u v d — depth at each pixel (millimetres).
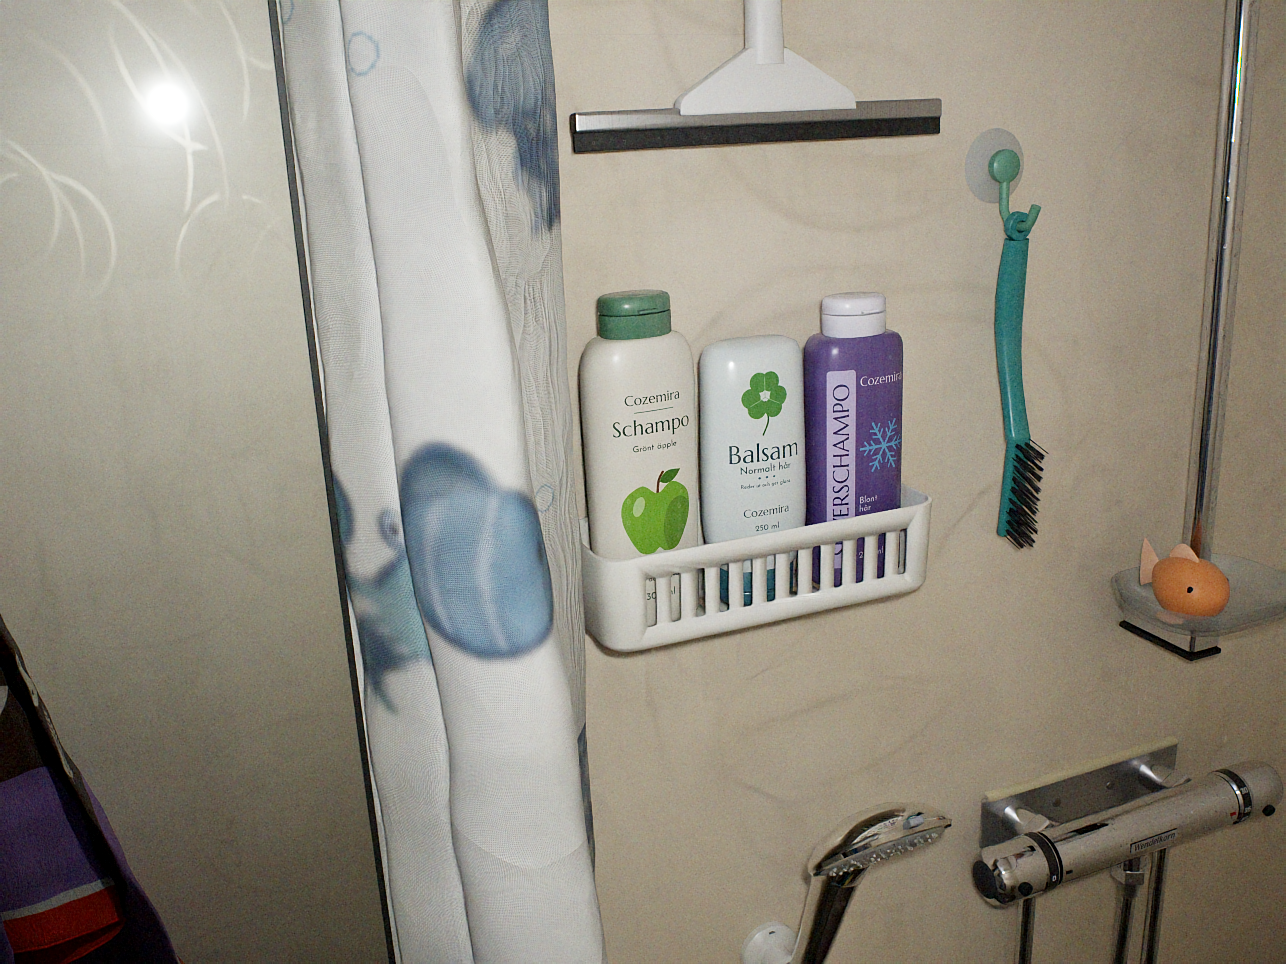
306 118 500
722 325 788
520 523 508
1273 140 934
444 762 569
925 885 992
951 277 848
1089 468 945
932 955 1017
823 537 743
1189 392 967
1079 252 887
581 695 680
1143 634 976
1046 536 945
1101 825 949
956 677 946
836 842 719
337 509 553
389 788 592
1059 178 863
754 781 895
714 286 779
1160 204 906
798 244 795
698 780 874
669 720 851
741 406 726
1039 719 994
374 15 459
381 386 518
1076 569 967
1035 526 938
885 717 928
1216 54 891
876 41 779
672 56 729
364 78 468
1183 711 1063
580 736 683
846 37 770
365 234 500
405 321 492
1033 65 830
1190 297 941
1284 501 1045
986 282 861
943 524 902
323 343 532
